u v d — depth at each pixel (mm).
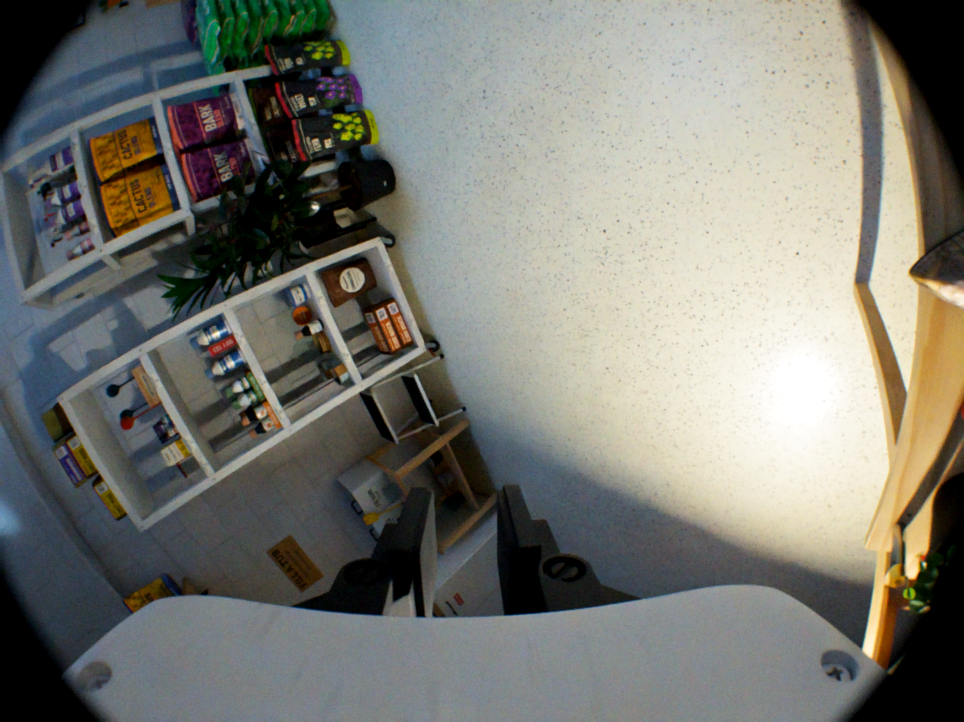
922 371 172
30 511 977
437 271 1856
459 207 1524
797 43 454
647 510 1553
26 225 879
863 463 730
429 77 1261
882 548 232
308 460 2123
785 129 593
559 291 1367
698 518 1340
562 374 1565
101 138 992
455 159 1401
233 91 1385
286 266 2017
